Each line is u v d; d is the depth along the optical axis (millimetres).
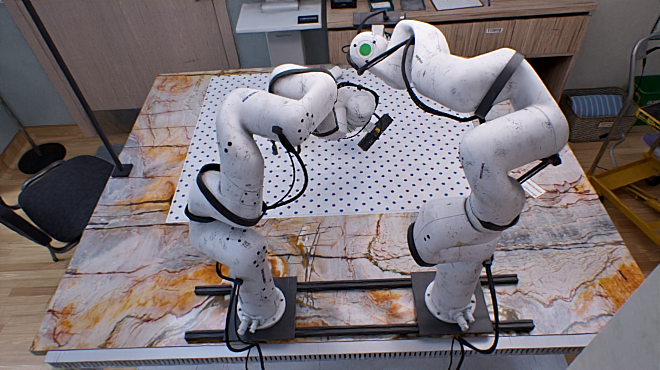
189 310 1183
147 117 1794
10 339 2041
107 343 1133
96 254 1332
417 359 1627
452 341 1043
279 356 1101
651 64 2679
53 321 1186
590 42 2569
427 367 1605
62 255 2357
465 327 1039
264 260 953
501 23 2050
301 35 2222
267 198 1444
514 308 1128
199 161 1589
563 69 2276
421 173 1478
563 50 2155
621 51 2613
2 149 2813
